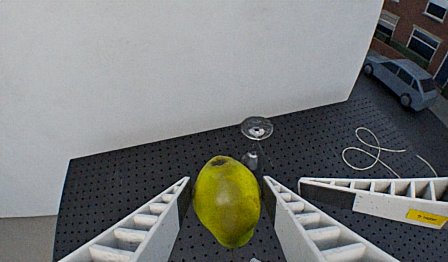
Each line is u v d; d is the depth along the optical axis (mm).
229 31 521
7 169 644
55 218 1045
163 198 116
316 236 68
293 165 524
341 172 492
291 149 563
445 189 83
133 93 588
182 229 416
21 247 844
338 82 781
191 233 409
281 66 652
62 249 357
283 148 568
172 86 609
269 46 585
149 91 599
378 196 103
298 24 545
